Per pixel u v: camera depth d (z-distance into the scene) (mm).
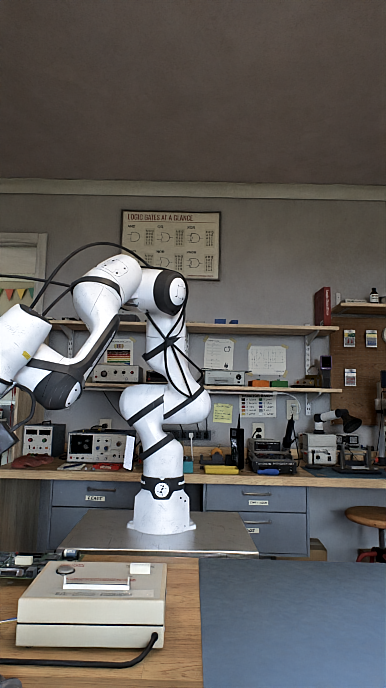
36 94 2049
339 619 724
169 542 1118
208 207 2866
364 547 2598
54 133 2348
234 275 2808
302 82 1929
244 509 2009
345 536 2606
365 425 2659
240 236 2840
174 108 2123
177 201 2873
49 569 732
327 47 1736
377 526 1993
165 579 706
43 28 1680
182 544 1105
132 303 1157
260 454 2391
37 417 2569
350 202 2863
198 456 2640
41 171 2748
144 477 1231
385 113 2121
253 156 2521
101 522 1283
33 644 617
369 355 2711
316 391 2426
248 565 953
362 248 2824
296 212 2858
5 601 763
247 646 637
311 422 2690
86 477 1998
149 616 625
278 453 2171
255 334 2760
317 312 2671
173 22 1639
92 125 2271
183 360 1248
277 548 1987
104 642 619
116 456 2238
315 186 2828
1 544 2104
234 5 1562
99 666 580
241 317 2774
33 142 2436
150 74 1904
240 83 1945
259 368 2733
